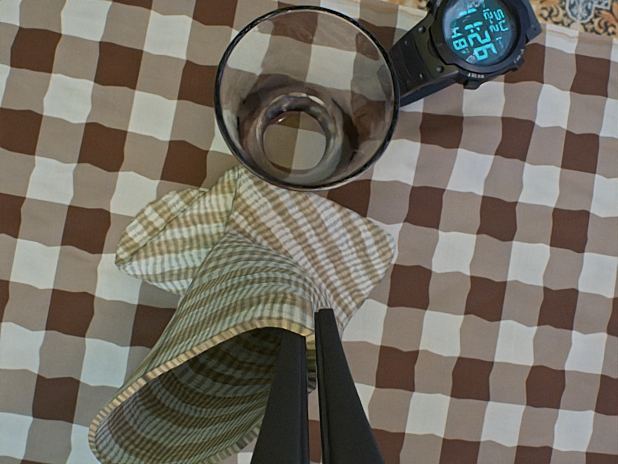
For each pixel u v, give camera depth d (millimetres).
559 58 310
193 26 291
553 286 312
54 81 284
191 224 273
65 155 284
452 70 227
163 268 270
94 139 286
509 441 309
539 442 311
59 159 284
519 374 310
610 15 316
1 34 281
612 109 316
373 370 301
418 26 228
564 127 312
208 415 163
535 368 311
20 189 282
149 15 289
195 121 291
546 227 311
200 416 163
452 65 227
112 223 287
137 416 154
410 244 303
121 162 287
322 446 85
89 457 286
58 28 284
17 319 282
